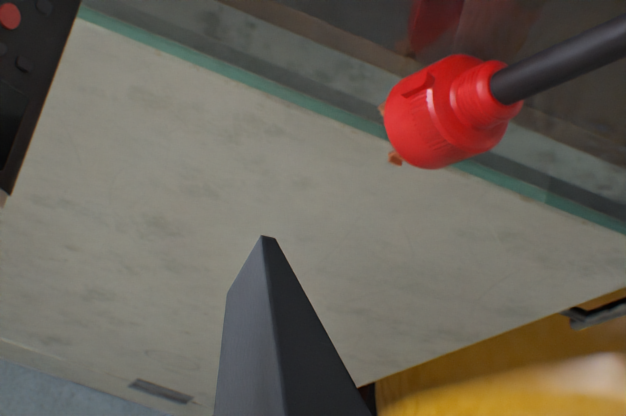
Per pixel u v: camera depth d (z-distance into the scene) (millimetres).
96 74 770
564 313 975
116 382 1587
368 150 769
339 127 750
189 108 780
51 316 1359
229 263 1038
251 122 775
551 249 836
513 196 776
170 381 1502
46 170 947
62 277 1206
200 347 1317
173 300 1181
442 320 1031
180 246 1030
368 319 1080
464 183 777
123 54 735
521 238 832
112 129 842
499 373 1222
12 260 1197
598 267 844
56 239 1100
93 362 1515
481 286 935
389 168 785
